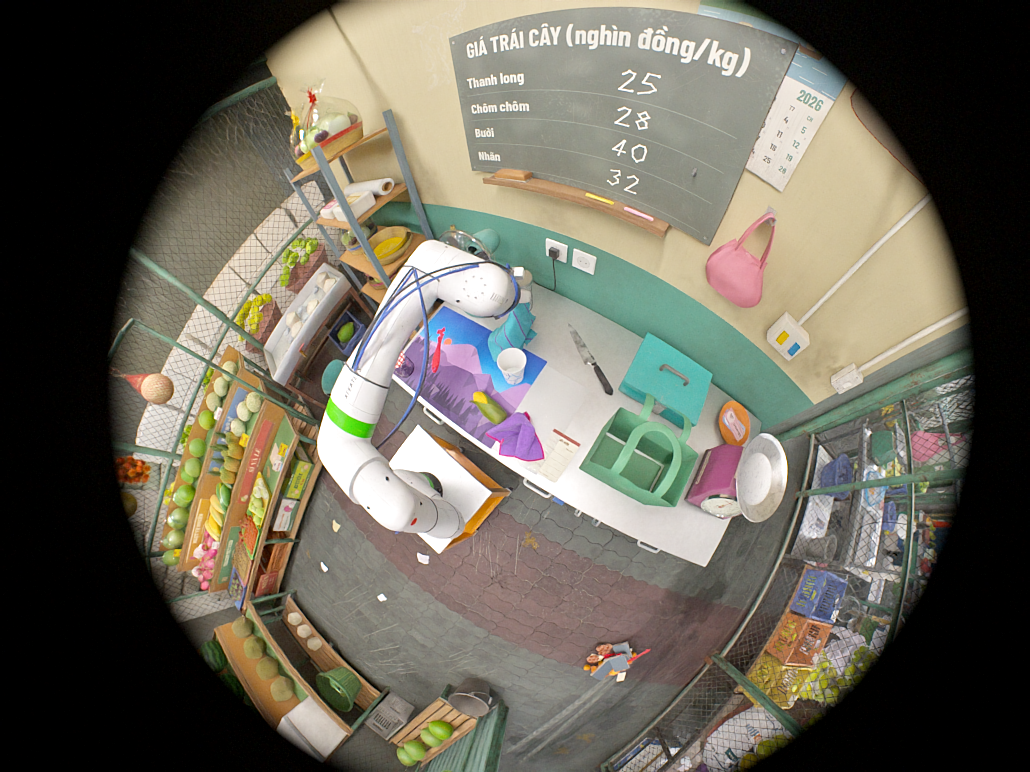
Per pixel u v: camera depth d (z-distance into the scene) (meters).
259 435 1.000
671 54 0.123
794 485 1.402
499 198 0.792
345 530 1.407
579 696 0.864
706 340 0.825
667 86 0.191
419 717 0.561
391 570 1.324
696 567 1.293
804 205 0.222
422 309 0.453
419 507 0.421
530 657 1.075
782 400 0.718
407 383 0.964
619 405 0.919
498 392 0.943
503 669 1.014
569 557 1.407
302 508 1.336
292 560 1.190
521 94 0.335
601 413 0.910
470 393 0.944
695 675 0.815
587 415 0.909
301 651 0.688
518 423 0.845
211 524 0.541
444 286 0.447
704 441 0.858
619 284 0.885
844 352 0.356
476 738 0.481
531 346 1.005
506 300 0.487
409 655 0.995
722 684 0.586
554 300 1.079
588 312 1.056
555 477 0.836
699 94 0.173
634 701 0.778
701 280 0.644
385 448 1.663
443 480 0.981
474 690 0.791
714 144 0.258
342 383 0.398
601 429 0.872
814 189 0.176
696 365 0.869
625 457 0.601
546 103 0.348
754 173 0.260
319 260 1.526
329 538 1.358
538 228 0.851
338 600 1.124
